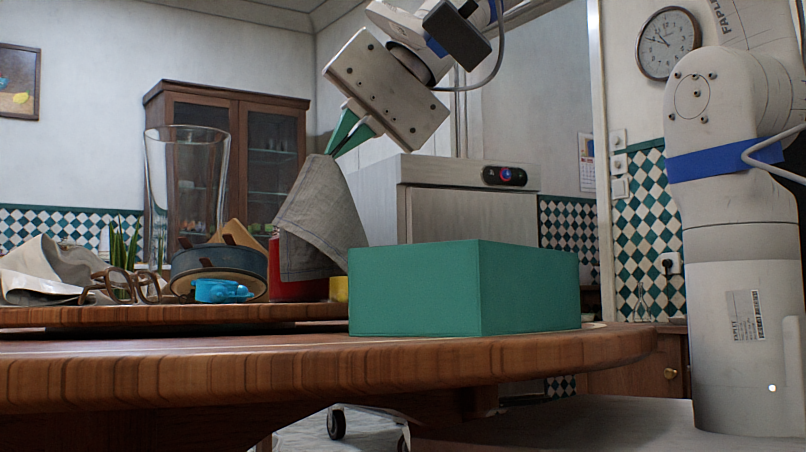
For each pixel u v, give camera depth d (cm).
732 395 61.9
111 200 467.6
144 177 478.9
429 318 60.7
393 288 62.8
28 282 83.0
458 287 59.5
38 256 94.8
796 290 62.6
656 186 297.6
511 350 52.1
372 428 377.5
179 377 42.0
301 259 84.1
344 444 334.1
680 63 67.7
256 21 530.9
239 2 518.2
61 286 86.1
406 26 79.8
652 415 73.5
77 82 464.1
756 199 62.4
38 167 447.4
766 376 61.1
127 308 67.8
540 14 376.6
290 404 74.1
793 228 63.4
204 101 462.7
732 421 61.8
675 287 288.3
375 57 83.7
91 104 467.2
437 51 79.7
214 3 512.3
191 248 78.2
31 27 453.3
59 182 452.7
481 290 58.7
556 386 432.4
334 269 85.9
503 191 312.0
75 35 466.3
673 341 236.7
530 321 65.8
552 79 455.9
